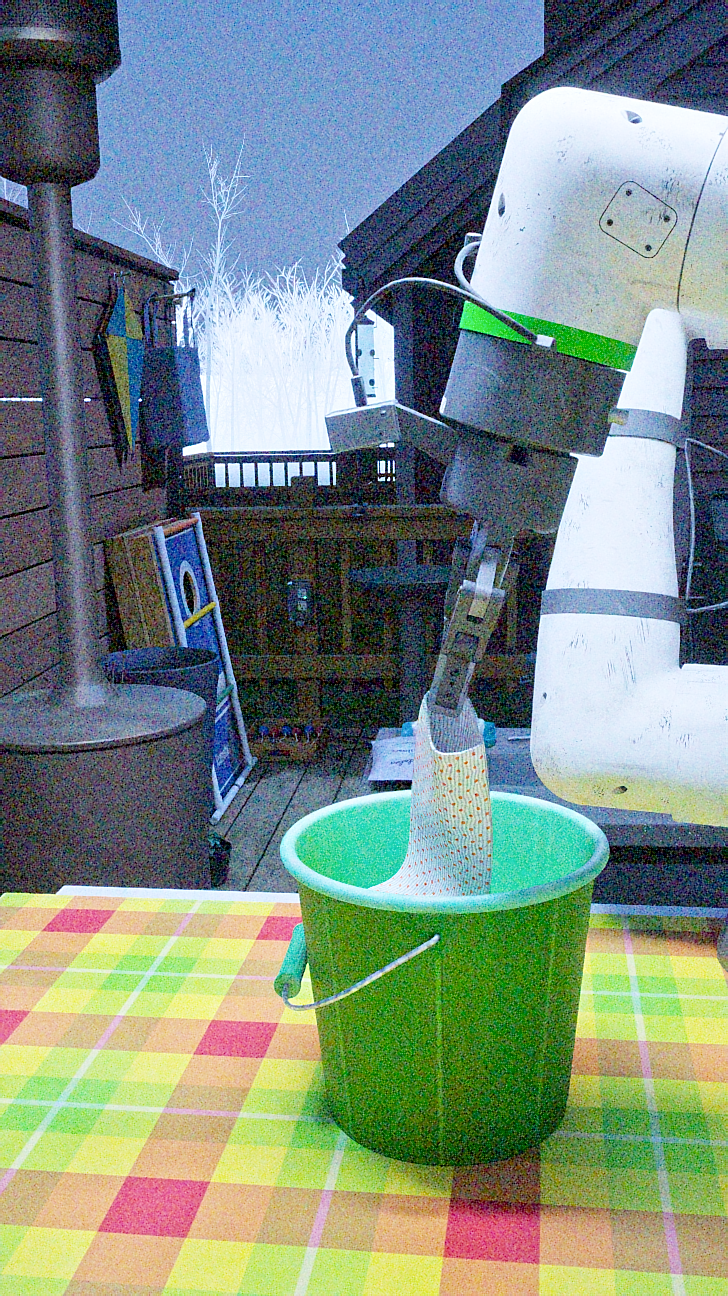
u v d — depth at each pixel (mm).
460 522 4775
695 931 1134
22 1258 716
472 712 768
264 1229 736
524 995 770
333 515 4802
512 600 4851
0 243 3042
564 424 694
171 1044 953
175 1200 765
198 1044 952
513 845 923
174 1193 772
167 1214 752
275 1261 708
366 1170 791
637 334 703
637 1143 813
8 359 3091
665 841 1997
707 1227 729
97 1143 826
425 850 818
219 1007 1010
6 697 2113
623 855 2050
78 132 1805
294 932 896
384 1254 712
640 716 1032
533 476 712
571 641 1059
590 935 1131
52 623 3394
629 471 1067
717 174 637
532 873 913
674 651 1071
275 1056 932
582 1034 955
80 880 1873
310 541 4883
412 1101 783
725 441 4626
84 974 1075
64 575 1945
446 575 4574
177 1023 985
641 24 4343
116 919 1189
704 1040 942
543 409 690
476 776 744
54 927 1174
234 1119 851
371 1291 683
